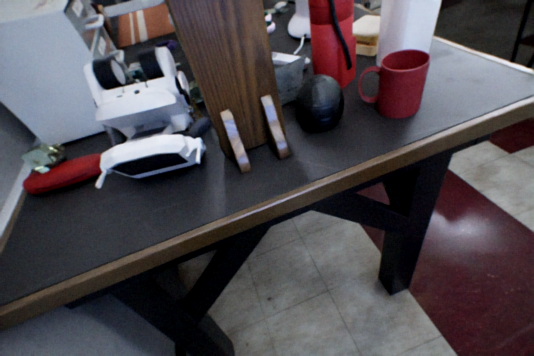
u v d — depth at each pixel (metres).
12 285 0.485
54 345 0.625
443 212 1.467
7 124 0.736
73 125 0.738
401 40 0.644
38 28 0.609
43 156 0.597
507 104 0.551
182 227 0.498
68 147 0.751
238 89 0.515
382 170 0.531
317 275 1.363
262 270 1.434
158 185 0.586
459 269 1.270
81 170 0.609
